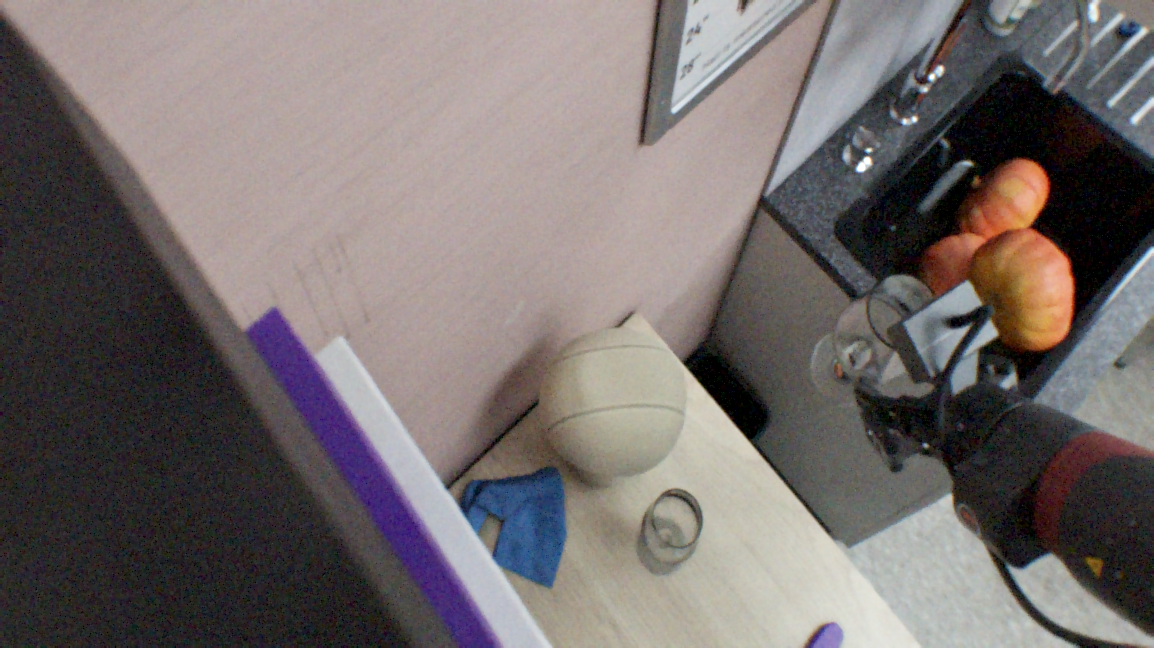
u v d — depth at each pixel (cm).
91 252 7.2
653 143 77.2
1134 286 118.4
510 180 64.0
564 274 86.9
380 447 22.9
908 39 124.8
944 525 190.1
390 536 14.1
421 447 90.7
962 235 131.8
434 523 22.1
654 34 65.4
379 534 9.1
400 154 51.3
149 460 6.5
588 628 100.3
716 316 168.8
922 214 147.5
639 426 82.4
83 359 6.8
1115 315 116.7
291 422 8.4
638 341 85.5
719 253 132.8
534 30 52.9
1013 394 56.5
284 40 38.6
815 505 181.5
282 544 6.2
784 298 140.4
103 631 6.0
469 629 13.5
